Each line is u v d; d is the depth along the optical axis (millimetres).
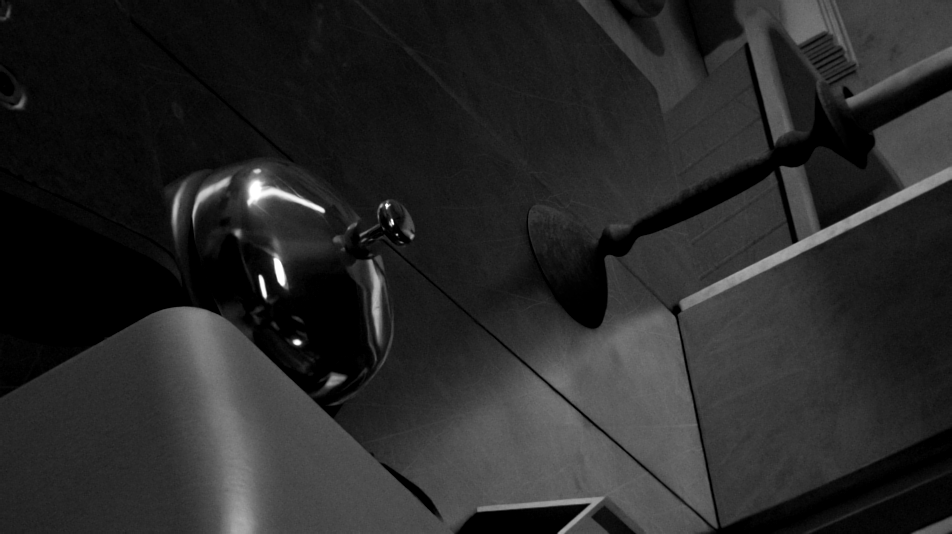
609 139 997
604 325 870
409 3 847
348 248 575
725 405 912
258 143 668
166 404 116
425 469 663
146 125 483
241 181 572
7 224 423
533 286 820
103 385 126
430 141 796
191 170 620
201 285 562
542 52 969
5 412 134
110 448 116
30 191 423
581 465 777
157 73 630
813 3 1848
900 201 919
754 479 880
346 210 587
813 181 1698
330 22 765
